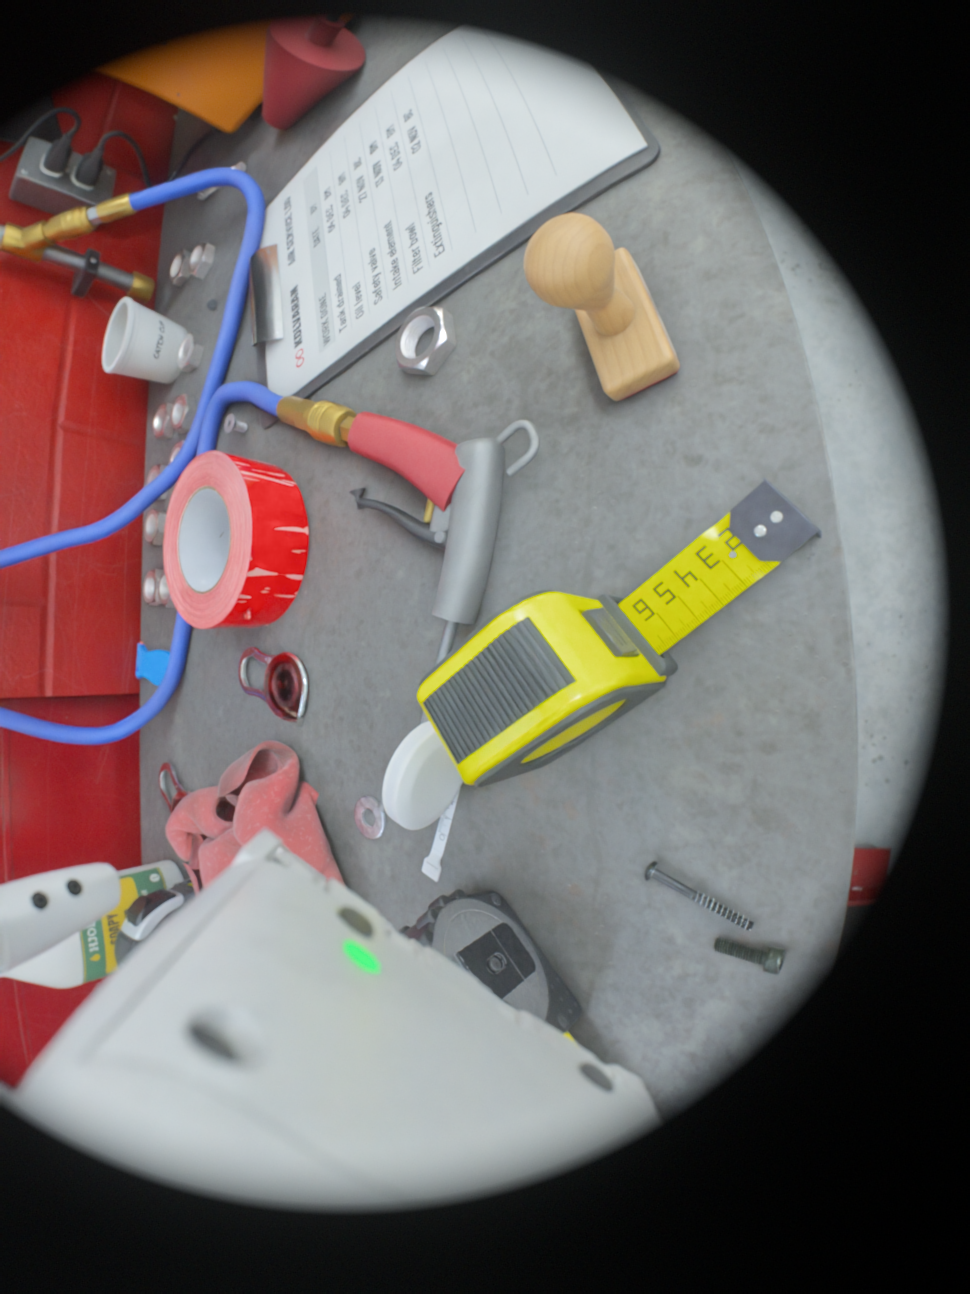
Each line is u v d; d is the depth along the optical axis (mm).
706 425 193
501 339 264
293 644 381
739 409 184
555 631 168
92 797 575
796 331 167
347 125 362
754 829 173
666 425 204
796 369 168
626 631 196
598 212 225
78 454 569
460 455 253
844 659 157
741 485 183
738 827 177
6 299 520
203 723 474
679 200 197
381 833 306
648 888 199
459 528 251
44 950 84
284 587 369
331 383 365
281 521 355
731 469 186
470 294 280
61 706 562
